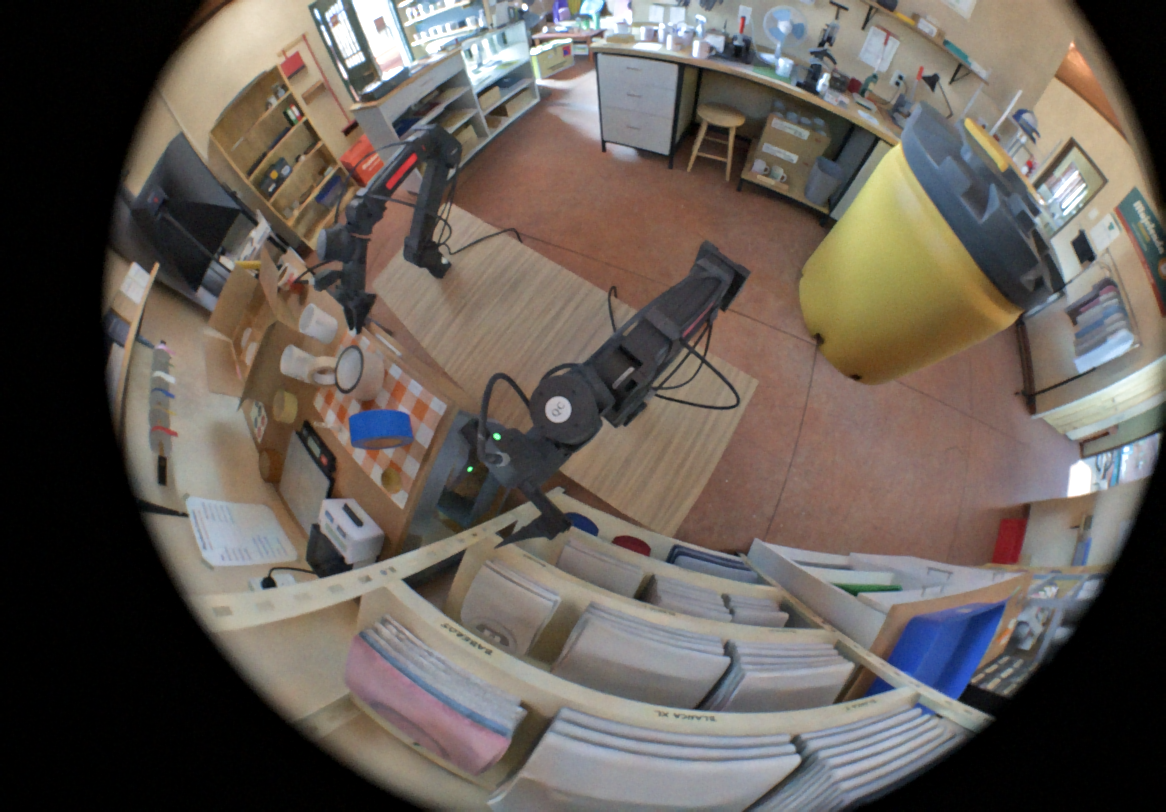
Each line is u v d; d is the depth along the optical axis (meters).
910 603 0.261
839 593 0.452
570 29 2.839
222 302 0.323
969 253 0.555
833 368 1.408
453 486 0.280
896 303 0.894
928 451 1.165
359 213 0.391
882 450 1.202
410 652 0.113
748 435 1.273
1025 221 0.334
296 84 0.899
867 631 0.283
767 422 1.297
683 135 2.007
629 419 0.457
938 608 0.221
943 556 0.828
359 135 1.910
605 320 0.659
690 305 0.386
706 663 0.282
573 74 2.842
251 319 0.442
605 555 0.678
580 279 0.701
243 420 0.372
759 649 0.307
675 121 1.637
